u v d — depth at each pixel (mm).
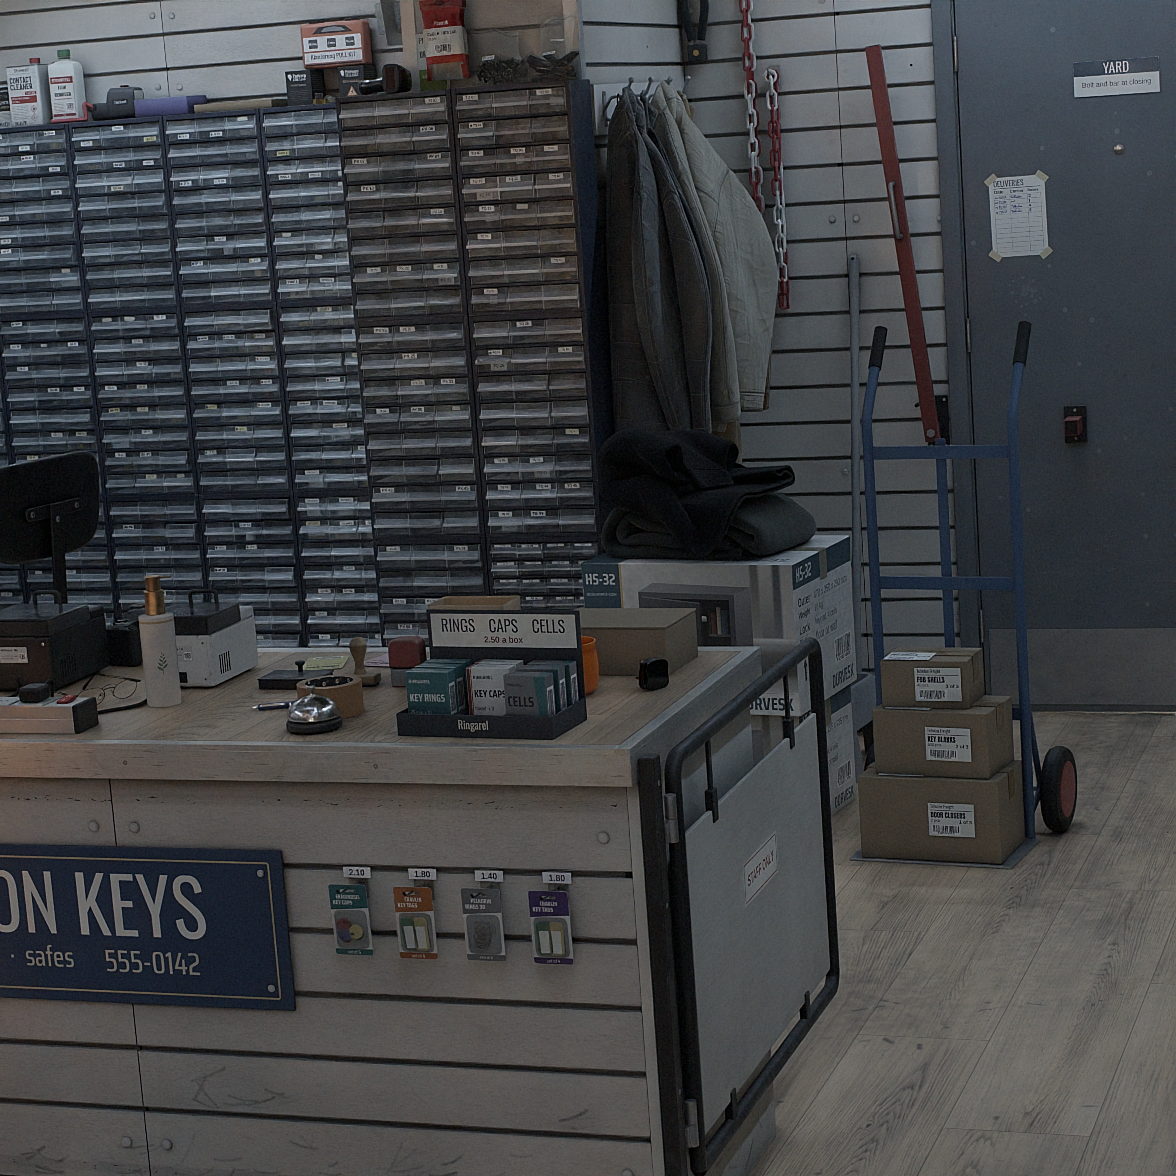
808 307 7340
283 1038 4057
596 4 6636
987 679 7374
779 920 4363
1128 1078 4613
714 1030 4007
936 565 7360
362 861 3956
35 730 4120
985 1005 5033
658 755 3787
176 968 4086
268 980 4037
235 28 7748
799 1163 4344
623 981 3854
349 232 6634
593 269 6528
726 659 4309
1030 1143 4359
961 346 7211
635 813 3797
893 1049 4835
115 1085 4171
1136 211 7009
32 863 4135
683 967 3872
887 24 7127
